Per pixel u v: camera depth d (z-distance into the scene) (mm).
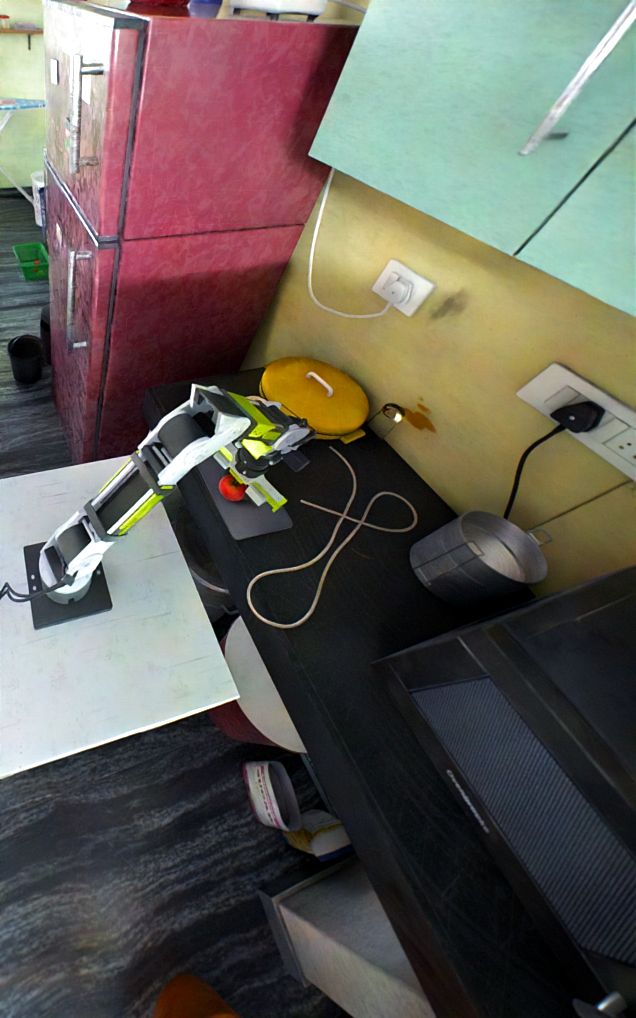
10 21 3162
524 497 779
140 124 779
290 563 810
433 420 919
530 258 478
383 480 958
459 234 811
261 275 1156
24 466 1875
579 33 413
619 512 659
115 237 938
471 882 528
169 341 1249
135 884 1026
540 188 460
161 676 644
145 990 919
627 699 454
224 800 1138
